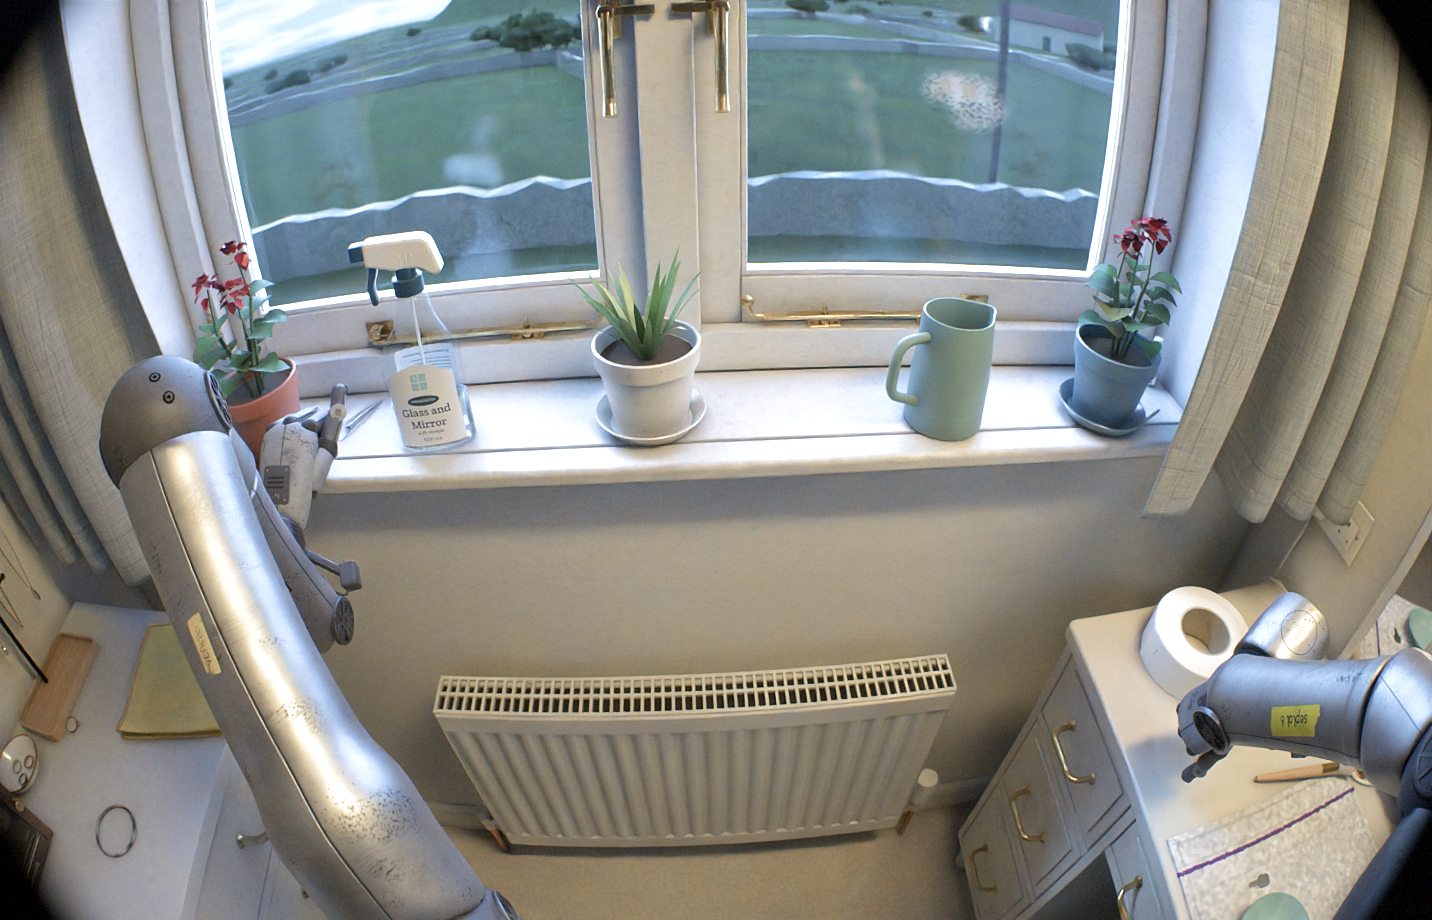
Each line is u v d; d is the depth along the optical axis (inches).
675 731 38.18
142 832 19.28
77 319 19.53
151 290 27.92
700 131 29.79
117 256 19.48
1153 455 31.21
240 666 12.60
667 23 25.79
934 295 35.07
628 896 49.49
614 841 47.56
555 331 35.35
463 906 13.47
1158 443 30.92
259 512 18.37
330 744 13.15
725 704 37.82
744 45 27.52
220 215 29.54
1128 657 31.03
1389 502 24.78
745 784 42.96
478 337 35.06
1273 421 24.14
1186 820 23.40
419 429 30.28
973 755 50.71
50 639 26.44
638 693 38.43
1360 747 9.85
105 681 24.97
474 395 34.81
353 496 32.49
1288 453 23.86
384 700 42.82
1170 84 26.77
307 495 25.99
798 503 33.99
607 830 46.37
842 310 35.05
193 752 22.97
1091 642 32.05
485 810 47.30
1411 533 22.89
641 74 27.09
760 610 38.36
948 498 34.34
